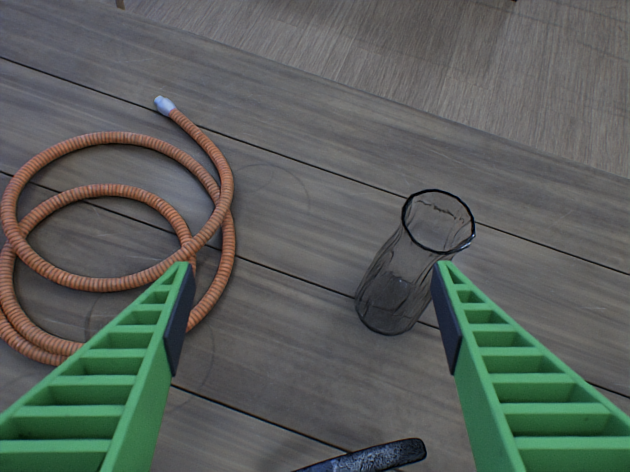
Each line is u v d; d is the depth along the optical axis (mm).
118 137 689
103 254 622
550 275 682
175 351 140
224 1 1990
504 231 709
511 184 748
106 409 111
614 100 1979
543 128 1865
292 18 1990
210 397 558
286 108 767
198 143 708
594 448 104
